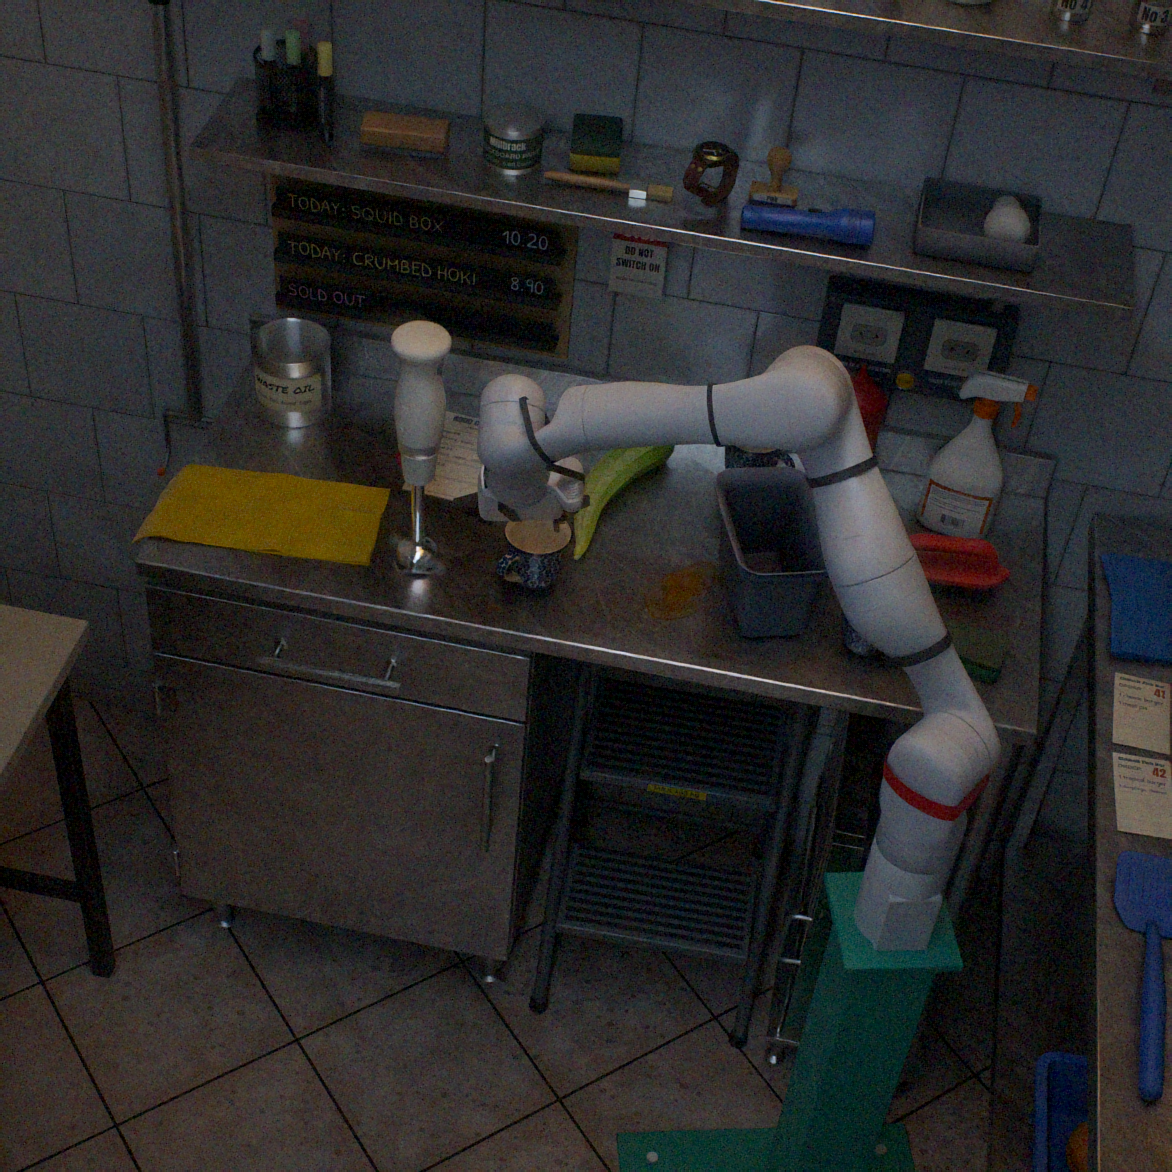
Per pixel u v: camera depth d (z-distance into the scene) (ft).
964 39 6.889
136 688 11.300
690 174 7.636
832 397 6.014
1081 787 10.337
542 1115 9.630
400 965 10.235
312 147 7.919
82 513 10.376
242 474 8.623
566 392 6.401
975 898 10.887
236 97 8.174
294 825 9.309
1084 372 8.529
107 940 9.845
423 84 8.180
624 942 9.609
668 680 10.386
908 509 8.827
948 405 8.793
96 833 10.732
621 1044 9.978
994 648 8.026
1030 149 7.844
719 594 8.293
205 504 8.454
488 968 10.130
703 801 11.013
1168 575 8.569
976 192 7.877
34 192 8.966
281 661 8.317
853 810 8.694
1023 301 7.584
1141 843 7.424
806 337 8.688
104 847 10.663
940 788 6.380
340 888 9.591
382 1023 9.957
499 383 6.473
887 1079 7.664
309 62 8.213
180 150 8.505
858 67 7.744
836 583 6.323
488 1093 9.699
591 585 8.271
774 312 8.629
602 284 8.709
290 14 8.074
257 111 8.037
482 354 9.076
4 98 8.639
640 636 8.060
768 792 9.366
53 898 10.379
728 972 10.371
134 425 9.859
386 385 9.210
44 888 9.585
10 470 10.257
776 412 6.055
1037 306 8.344
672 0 7.002
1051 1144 8.982
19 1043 9.698
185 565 8.161
